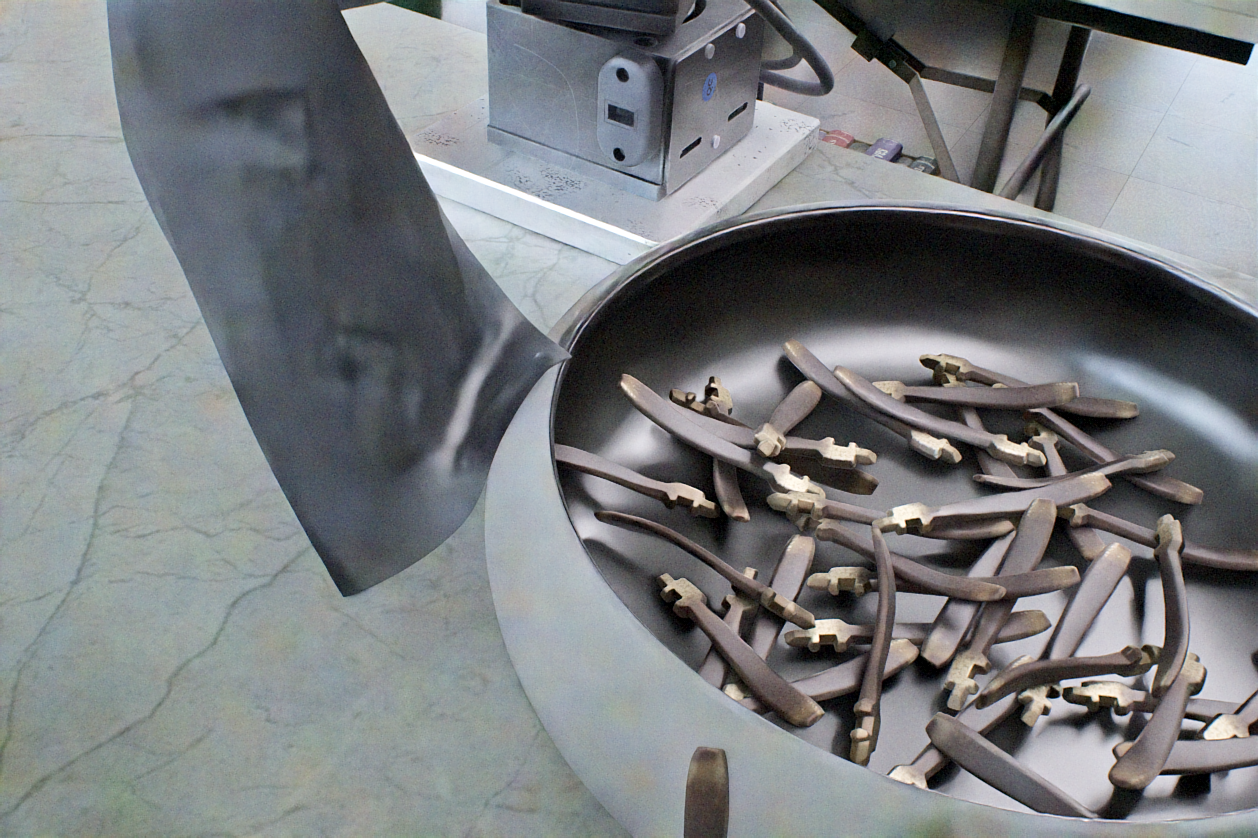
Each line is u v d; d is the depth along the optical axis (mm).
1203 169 2227
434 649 365
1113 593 369
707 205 539
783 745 256
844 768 252
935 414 448
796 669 355
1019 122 2341
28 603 372
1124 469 408
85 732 338
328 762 334
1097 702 340
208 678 354
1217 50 939
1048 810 302
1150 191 2154
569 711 289
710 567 368
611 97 509
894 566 365
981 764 312
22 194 553
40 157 580
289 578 384
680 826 270
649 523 374
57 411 440
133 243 527
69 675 352
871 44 1410
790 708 317
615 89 505
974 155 2229
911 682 353
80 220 539
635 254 521
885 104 2375
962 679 342
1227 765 322
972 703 340
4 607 370
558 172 555
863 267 461
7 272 506
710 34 520
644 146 514
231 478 418
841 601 376
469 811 325
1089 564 393
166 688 350
